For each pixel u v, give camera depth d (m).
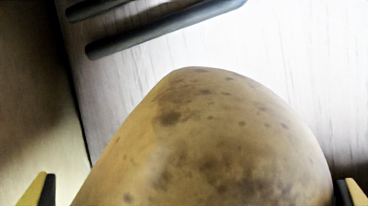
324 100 0.360
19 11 0.395
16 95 0.397
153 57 0.387
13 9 0.392
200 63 0.378
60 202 0.424
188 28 0.374
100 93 0.408
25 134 0.403
